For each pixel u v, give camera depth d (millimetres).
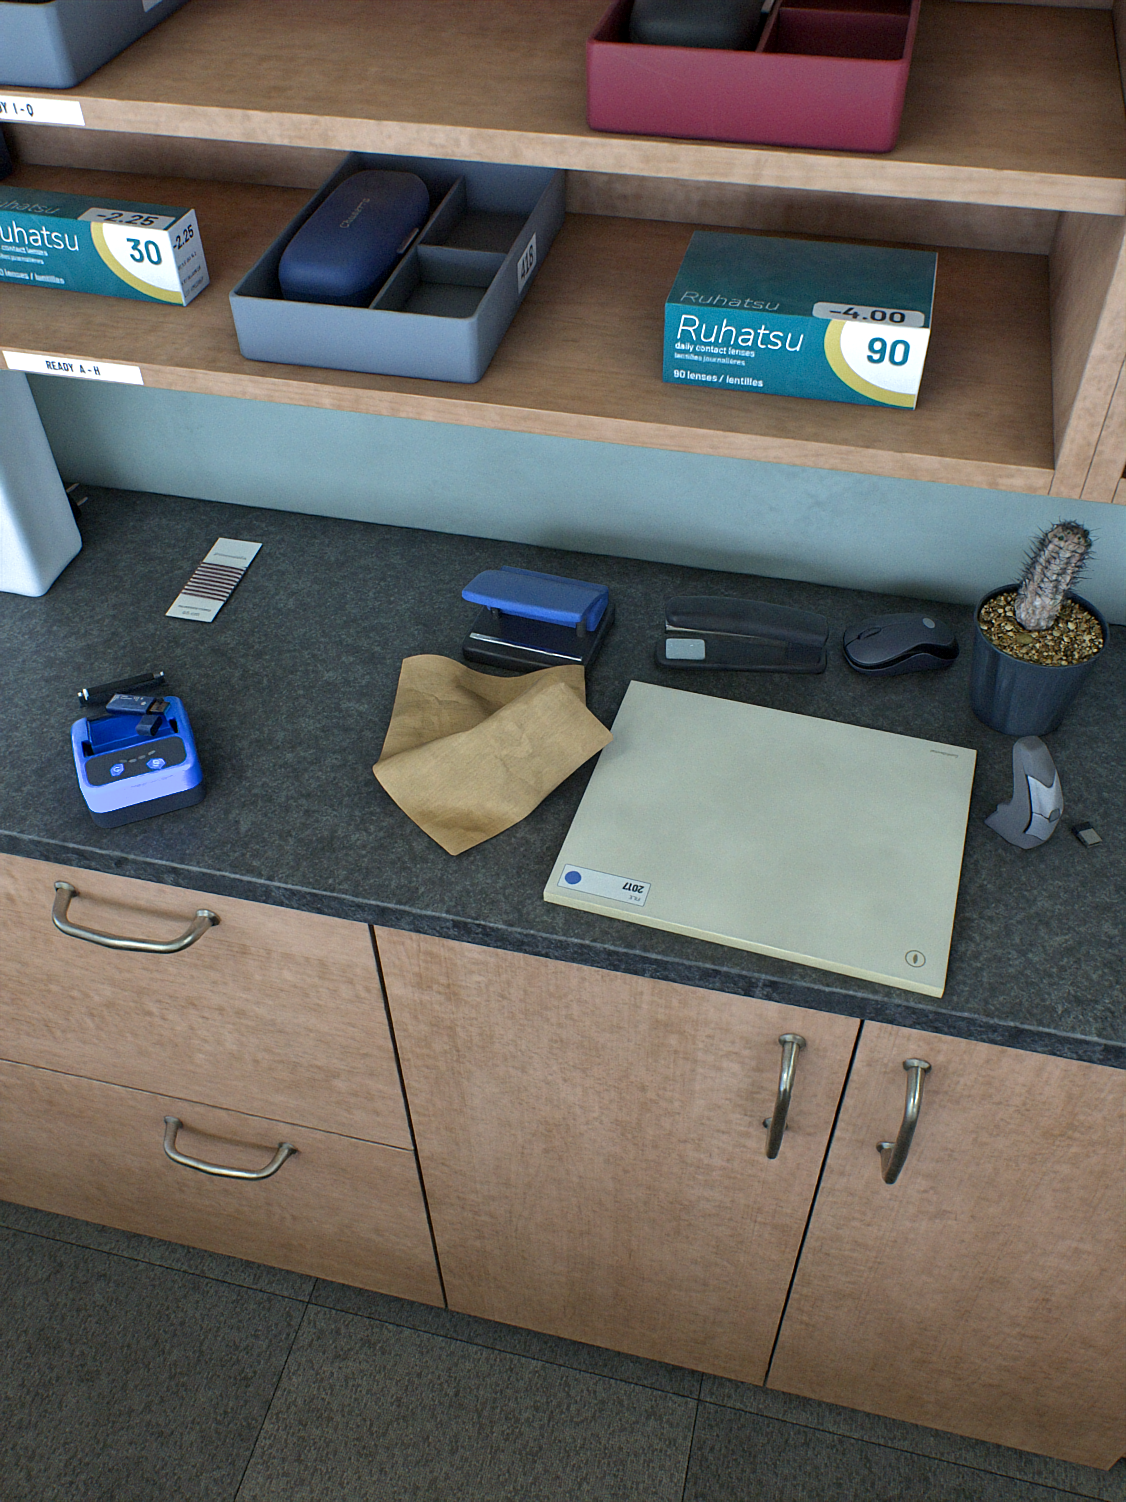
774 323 790
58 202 912
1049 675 1018
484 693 1121
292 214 1018
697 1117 1111
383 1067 1182
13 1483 1522
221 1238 1584
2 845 1041
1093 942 939
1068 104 725
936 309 898
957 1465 1521
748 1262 1285
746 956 935
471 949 1013
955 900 954
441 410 833
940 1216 1131
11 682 1149
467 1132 1232
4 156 1064
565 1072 1111
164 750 1022
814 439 788
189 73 779
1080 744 1077
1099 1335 1217
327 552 1272
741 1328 1402
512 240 972
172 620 1204
